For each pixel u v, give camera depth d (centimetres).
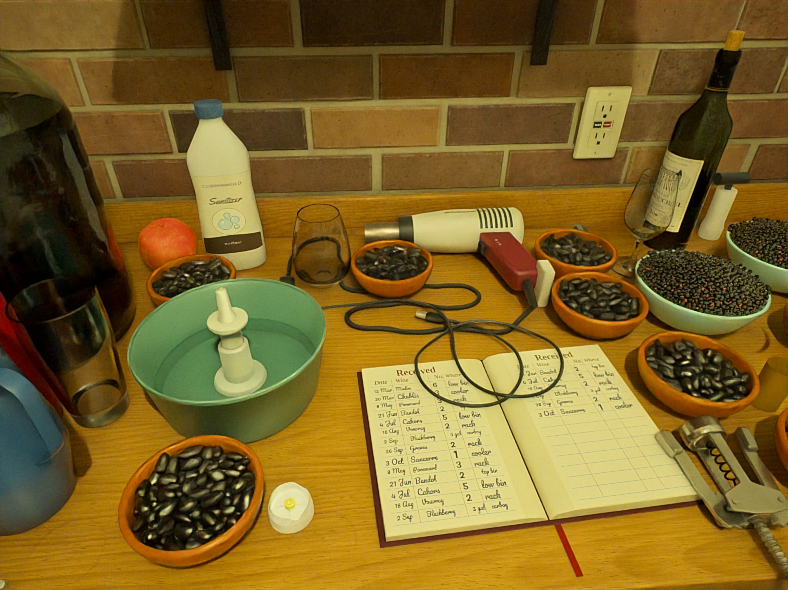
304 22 71.8
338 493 49.1
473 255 84.5
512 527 45.9
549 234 81.8
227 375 57.5
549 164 86.6
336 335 68.0
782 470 51.1
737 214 92.6
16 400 41.3
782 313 71.8
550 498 47.5
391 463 50.5
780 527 46.3
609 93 79.6
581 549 44.7
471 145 84.1
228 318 53.7
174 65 73.9
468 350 65.6
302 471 51.1
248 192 74.9
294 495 47.7
